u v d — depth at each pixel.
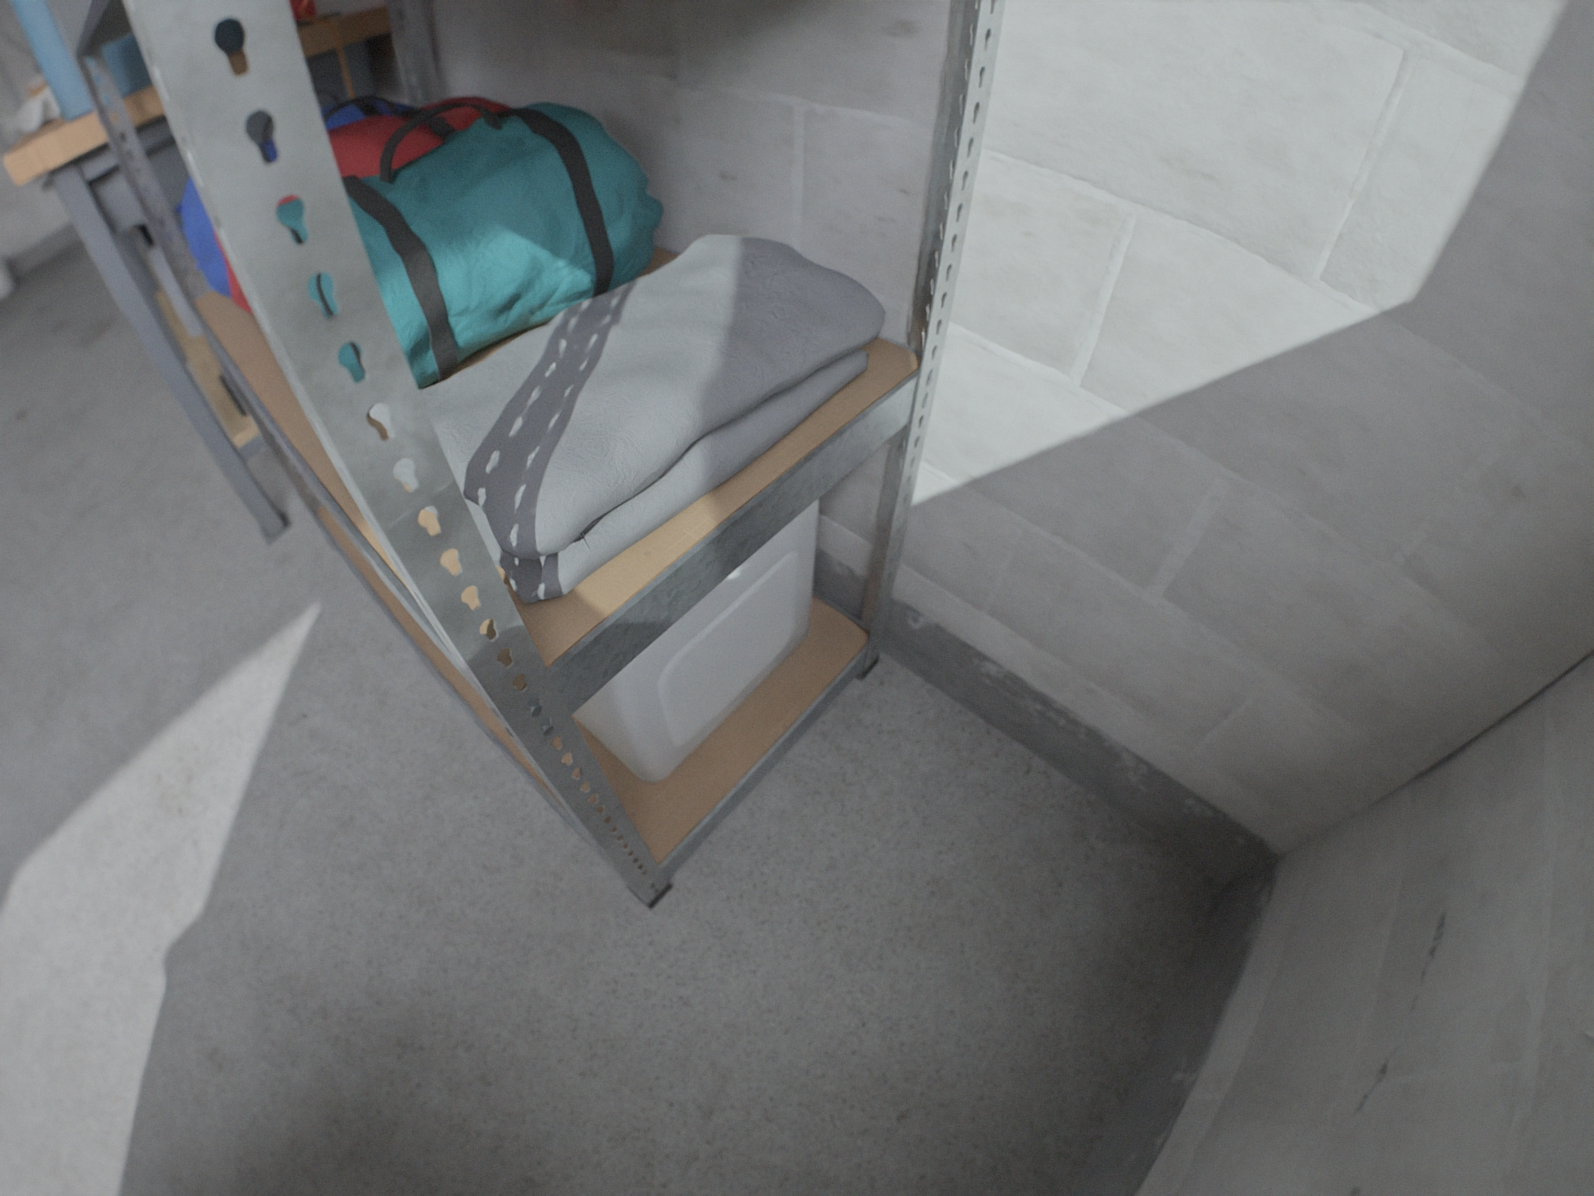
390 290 0.417
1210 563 0.526
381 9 0.698
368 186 0.417
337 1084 0.568
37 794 0.713
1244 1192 0.331
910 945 0.721
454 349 0.493
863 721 0.903
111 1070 0.508
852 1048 0.648
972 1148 0.578
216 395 1.001
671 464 0.390
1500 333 0.272
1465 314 0.283
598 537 0.383
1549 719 0.329
